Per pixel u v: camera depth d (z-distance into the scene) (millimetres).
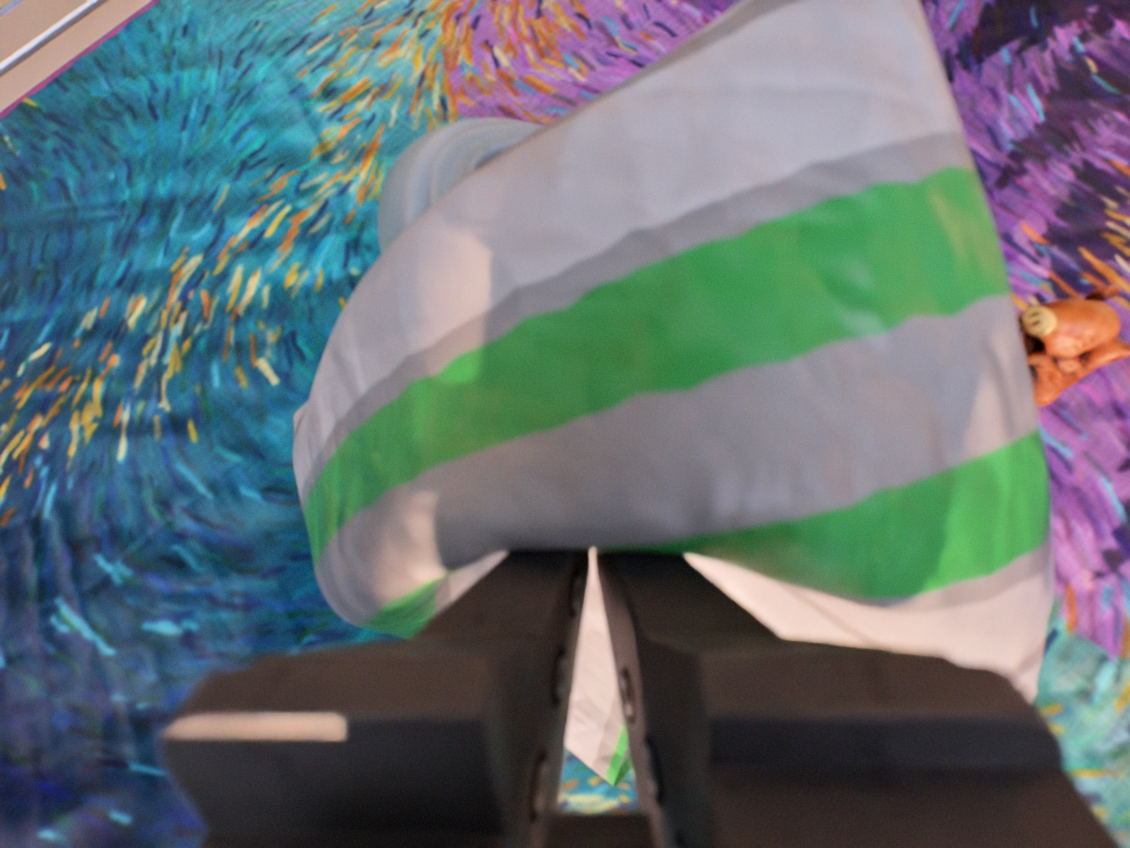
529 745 68
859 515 81
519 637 70
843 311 83
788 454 79
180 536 263
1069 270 262
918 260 85
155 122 333
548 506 83
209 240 307
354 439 126
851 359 83
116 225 315
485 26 331
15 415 289
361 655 51
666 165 90
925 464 84
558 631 84
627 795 221
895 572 87
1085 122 281
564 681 92
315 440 154
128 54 350
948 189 88
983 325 88
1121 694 215
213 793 52
